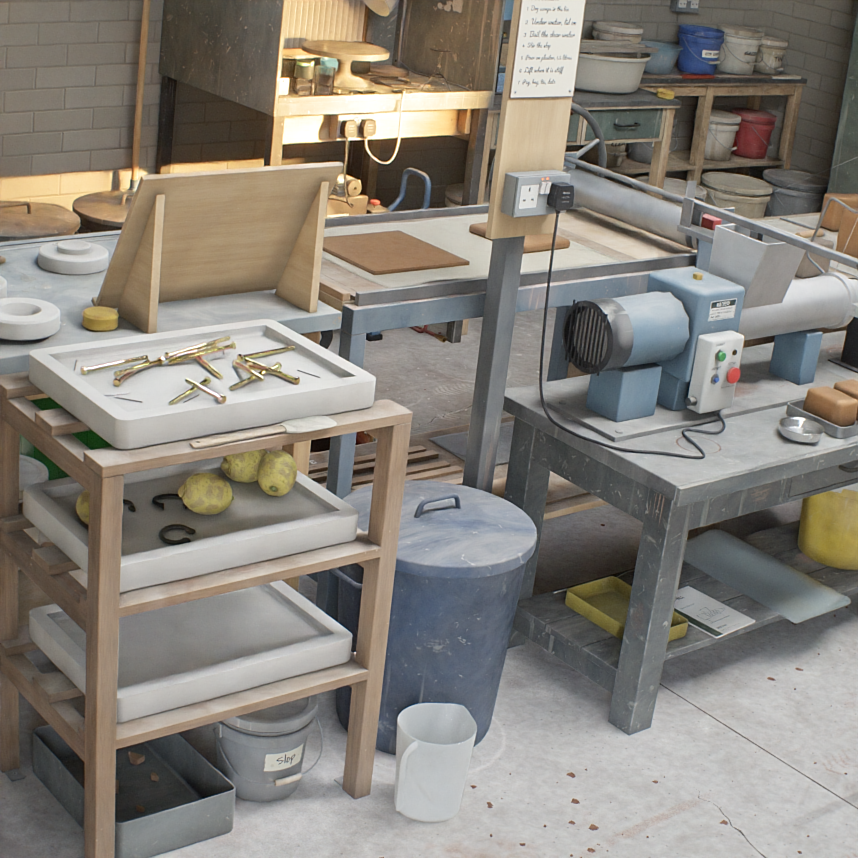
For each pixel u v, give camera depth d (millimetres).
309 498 3109
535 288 3709
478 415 3661
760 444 3579
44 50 5357
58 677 2967
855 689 3870
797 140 7491
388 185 6478
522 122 3385
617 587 3926
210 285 3336
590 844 3178
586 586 3881
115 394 2780
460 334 5969
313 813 3178
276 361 3027
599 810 3293
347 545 3029
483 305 3627
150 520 2946
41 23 5314
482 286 3624
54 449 2733
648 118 6273
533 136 3418
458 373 5669
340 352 3463
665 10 7085
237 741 3122
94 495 2631
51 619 3055
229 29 5263
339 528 3011
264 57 5125
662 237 4139
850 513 4122
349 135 5365
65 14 5357
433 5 5827
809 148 7443
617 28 6630
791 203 7133
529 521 3437
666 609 3494
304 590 4057
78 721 2875
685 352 3609
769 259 3643
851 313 3942
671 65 6894
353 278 3567
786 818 3324
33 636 3063
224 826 3065
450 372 5670
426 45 5891
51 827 3022
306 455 3478
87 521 2867
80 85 5489
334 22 5814
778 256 3657
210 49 5370
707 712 3706
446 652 3300
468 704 3386
